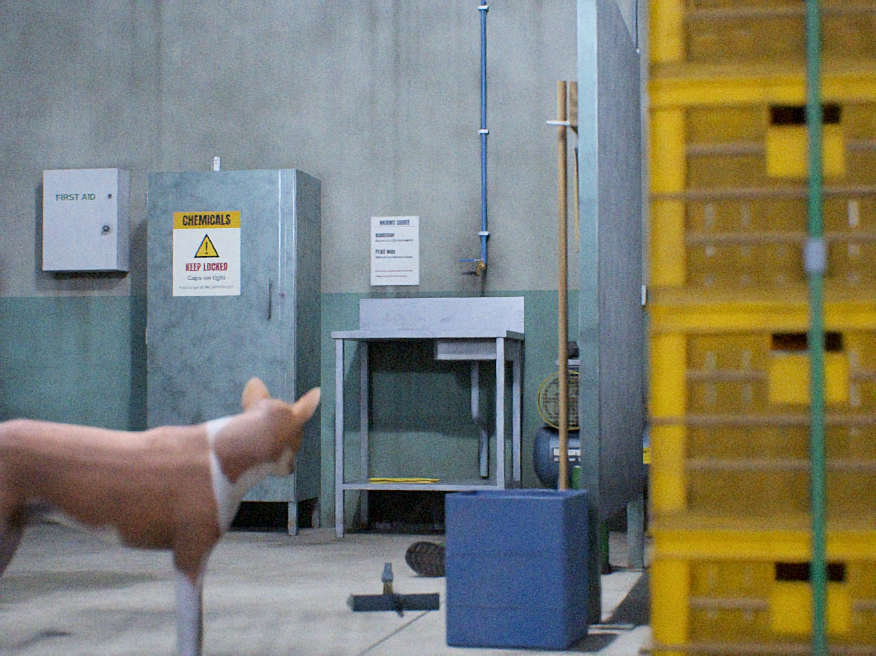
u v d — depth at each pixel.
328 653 4.108
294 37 7.973
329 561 6.315
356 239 7.884
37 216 8.178
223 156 8.017
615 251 5.111
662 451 2.326
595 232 4.570
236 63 8.021
